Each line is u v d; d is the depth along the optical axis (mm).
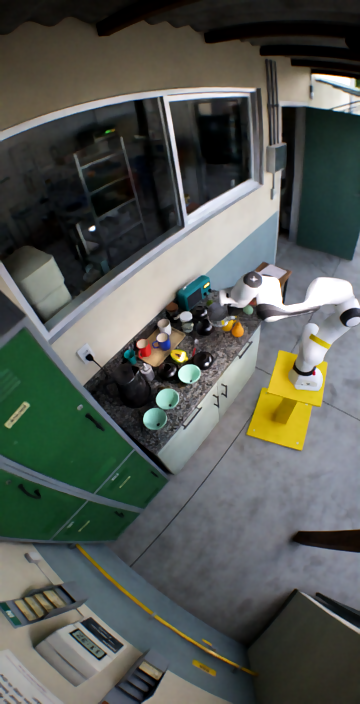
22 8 225
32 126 663
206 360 1430
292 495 1667
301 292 2983
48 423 682
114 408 1410
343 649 389
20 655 268
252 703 352
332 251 3356
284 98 1701
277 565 1355
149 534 1631
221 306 1279
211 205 1784
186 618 1103
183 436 1545
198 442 1872
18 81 492
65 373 667
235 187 1920
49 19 357
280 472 1797
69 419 747
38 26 376
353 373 2208
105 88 734
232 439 2034
